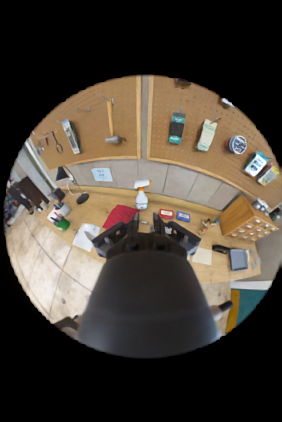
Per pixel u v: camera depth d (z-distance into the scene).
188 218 0.530
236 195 0.379
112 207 0.592
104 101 0.137
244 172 0.231
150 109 0.168
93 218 0.531
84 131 0.251
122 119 0.215
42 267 0.778
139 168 0.465
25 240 0.955
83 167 0.505
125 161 0.438
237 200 0.359
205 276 0.328
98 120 0.210
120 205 0.602
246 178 0.246
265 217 0.217
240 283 0.602
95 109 0.157
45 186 1.091
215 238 0.462
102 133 0.274
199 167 0.338
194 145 0.258
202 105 0.103
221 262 0.362
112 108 0.165
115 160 0.439
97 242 0.079
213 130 0.151
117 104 0.151
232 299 0.572
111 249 0.073
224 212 0.489
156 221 0.126
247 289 0.435
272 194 0.180
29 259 0.739
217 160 0.267
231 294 0.651
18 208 1.456
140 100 0.137
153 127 0.238
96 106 0.145
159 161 0.400
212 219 0.556
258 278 0.359
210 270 0.344
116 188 0.617
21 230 1.081
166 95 0.108
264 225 0.223
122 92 0.104
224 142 0.184
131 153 0.388
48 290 0.571
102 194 0.680
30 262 0.713
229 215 0.429
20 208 1.539
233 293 0.626
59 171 0.329
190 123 0.183
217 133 0.170
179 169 0.407
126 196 0.663
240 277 0.272
